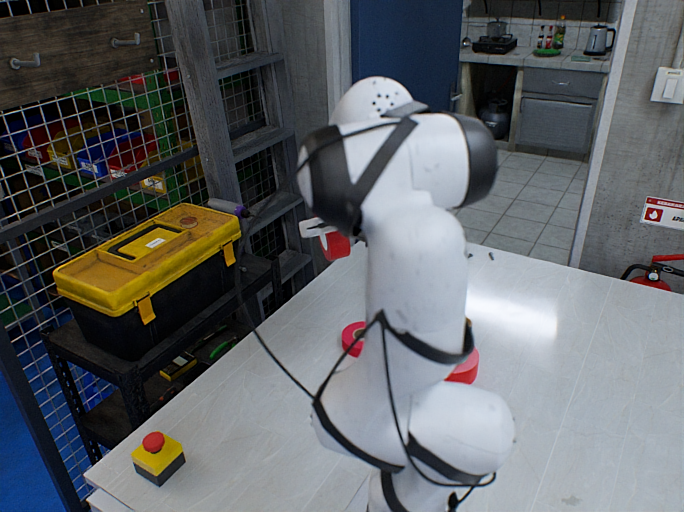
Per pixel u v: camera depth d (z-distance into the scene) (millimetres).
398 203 556
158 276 1435
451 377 1214
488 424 645
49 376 2602
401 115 588
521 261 1690
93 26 1495
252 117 2300
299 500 1002
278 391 1243
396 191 557
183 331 1571
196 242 1536
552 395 1205
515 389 1224
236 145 1973
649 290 1535
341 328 1433
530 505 978
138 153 2189
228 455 1094
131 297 1376
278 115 2131
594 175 1731
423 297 537
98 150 2400
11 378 1536
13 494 2050
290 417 1175
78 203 1591
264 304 2845
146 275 1400
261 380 1275
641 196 1687
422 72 2546
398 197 558
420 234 523
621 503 976
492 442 641
